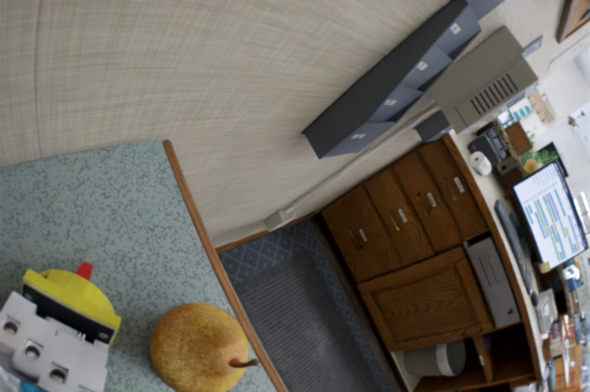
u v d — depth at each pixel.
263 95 0.317
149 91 0.221
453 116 0.485
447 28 0.275
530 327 0.871
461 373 1.293
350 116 0.399
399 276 1.336
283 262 1.460
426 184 1.162
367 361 1.478
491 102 0.426
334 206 1.531
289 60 0.275
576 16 0.377
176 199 0.276
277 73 0.288
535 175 1.053
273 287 1.358
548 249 1.038
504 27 0.365
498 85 0.408
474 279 1.070
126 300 0.208
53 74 0.145
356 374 1.390
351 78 0.368
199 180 0.458
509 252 0.950
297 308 1.380
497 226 0.956
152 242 0.244
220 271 0.271
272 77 0.291
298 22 0.225
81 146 0.231
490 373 1.083
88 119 0.207
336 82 0.362
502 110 0.480
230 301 0.263
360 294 1.625
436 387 1.311
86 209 0.218
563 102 3.050
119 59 0.172
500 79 0.403
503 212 1.038
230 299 0.264
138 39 0.165
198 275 0.256
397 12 0.259
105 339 0.140
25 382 0.073
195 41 0.196
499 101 0.415
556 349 0.844
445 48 0.342
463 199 1.058
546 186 1.023
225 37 0.207
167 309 0.226
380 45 0.314
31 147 0.188
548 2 0.313
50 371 0.090
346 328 1.498
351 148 0.482
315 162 0.684
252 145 0.432
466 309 1.114
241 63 0.247
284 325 1.298
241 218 0.883
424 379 1.462
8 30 0.093
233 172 0.498
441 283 1.189
